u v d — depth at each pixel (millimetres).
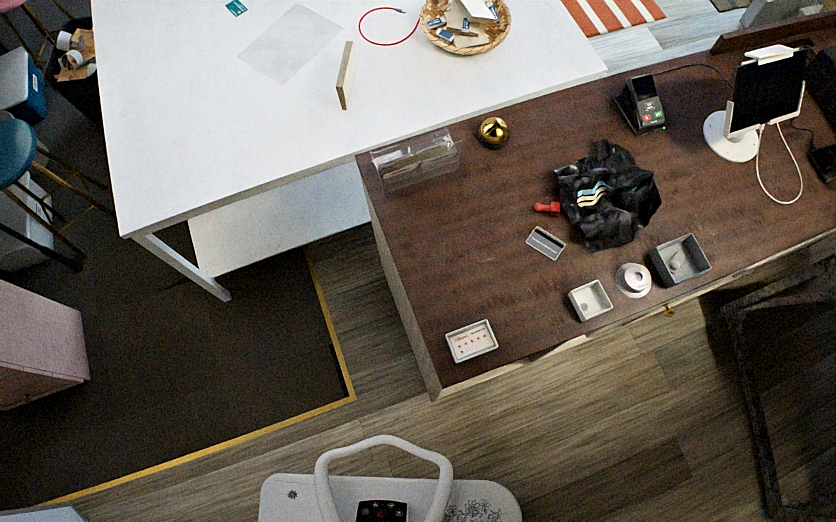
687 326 2042
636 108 1242
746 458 1864
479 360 1092
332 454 1670
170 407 1954
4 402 1821
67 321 1960
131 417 1941
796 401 1930
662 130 1281
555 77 1482
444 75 1487
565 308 1128
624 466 1868
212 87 1485
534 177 1237
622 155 1238
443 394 1867
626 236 1145
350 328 2054
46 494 1836
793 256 2139
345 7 1583
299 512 1672
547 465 1875
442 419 1934
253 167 1391
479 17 1451
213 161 1399
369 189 1230
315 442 1910
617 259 1165
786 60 1059
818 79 1281
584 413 1935
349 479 1707
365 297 2096
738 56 1369
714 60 1362
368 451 1898
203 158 1403
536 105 1307
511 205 1213
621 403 1945
